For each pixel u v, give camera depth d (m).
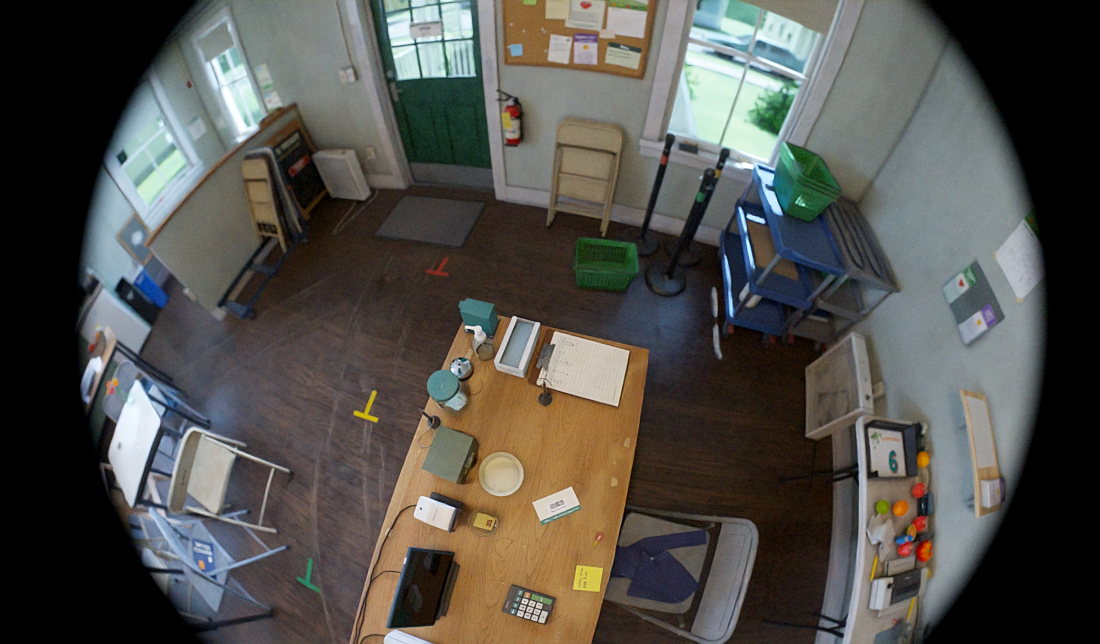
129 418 0.764
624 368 1.135
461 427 1.003
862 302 1.701
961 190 0.813
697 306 2.233
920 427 0.936
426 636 0.629
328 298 2.145
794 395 1.874
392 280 2.252
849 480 1.405
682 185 2.245
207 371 1.711
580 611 0.711
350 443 1.608
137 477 0.624
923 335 1.113
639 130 1.977
